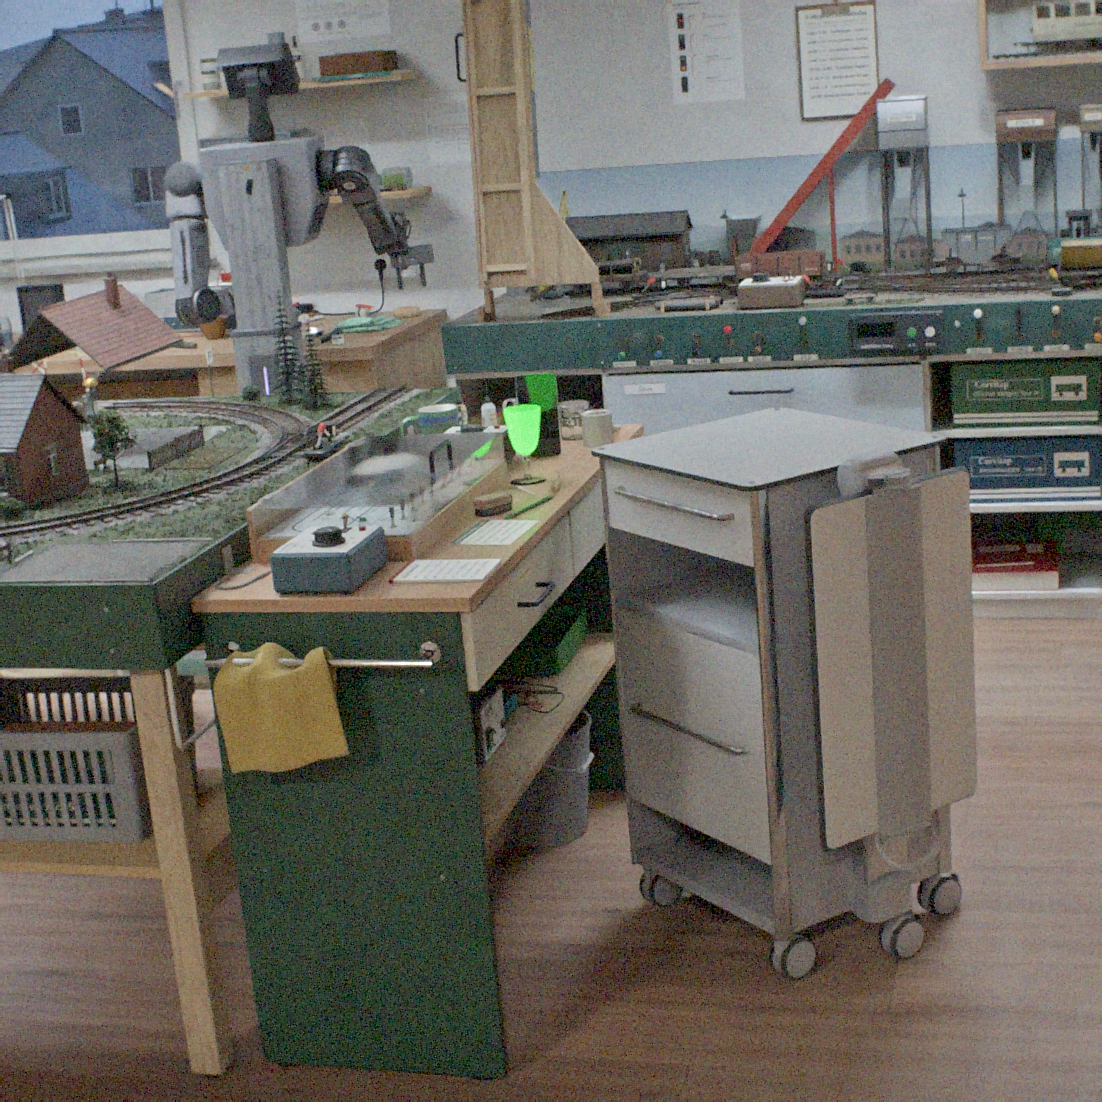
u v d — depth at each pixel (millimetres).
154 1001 3334
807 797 3150
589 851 3800
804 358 4895
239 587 2920
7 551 2976
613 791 4091
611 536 3351
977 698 4444
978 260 5112
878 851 3185
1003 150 5309
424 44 5660
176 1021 3256
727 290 5228
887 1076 2894
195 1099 3001
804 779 3139
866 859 3175
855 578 2986
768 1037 3039
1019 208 5082
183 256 4994
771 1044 3017
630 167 5596
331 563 2819
